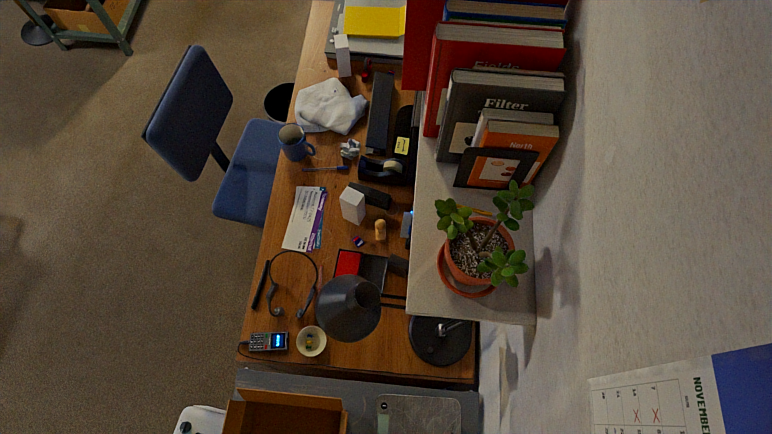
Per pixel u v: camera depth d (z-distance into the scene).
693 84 0.397
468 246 0.715
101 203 2.180
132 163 2.266
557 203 0.713
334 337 0.876
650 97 0.466
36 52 2.540
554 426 0.644
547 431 0.669
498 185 0.846
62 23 2.408
